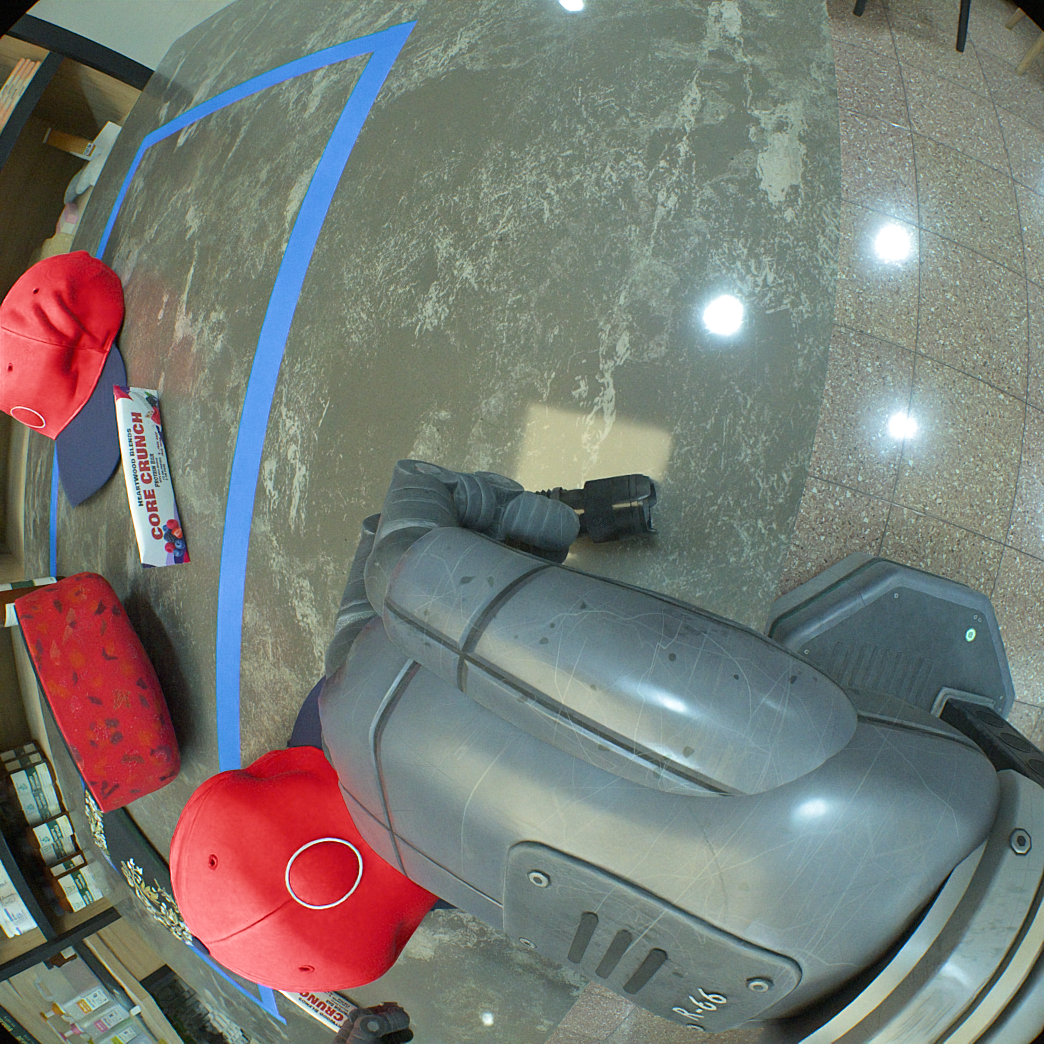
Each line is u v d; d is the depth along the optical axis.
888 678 0.619
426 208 0.244
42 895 0.600
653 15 0.188
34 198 0.495
